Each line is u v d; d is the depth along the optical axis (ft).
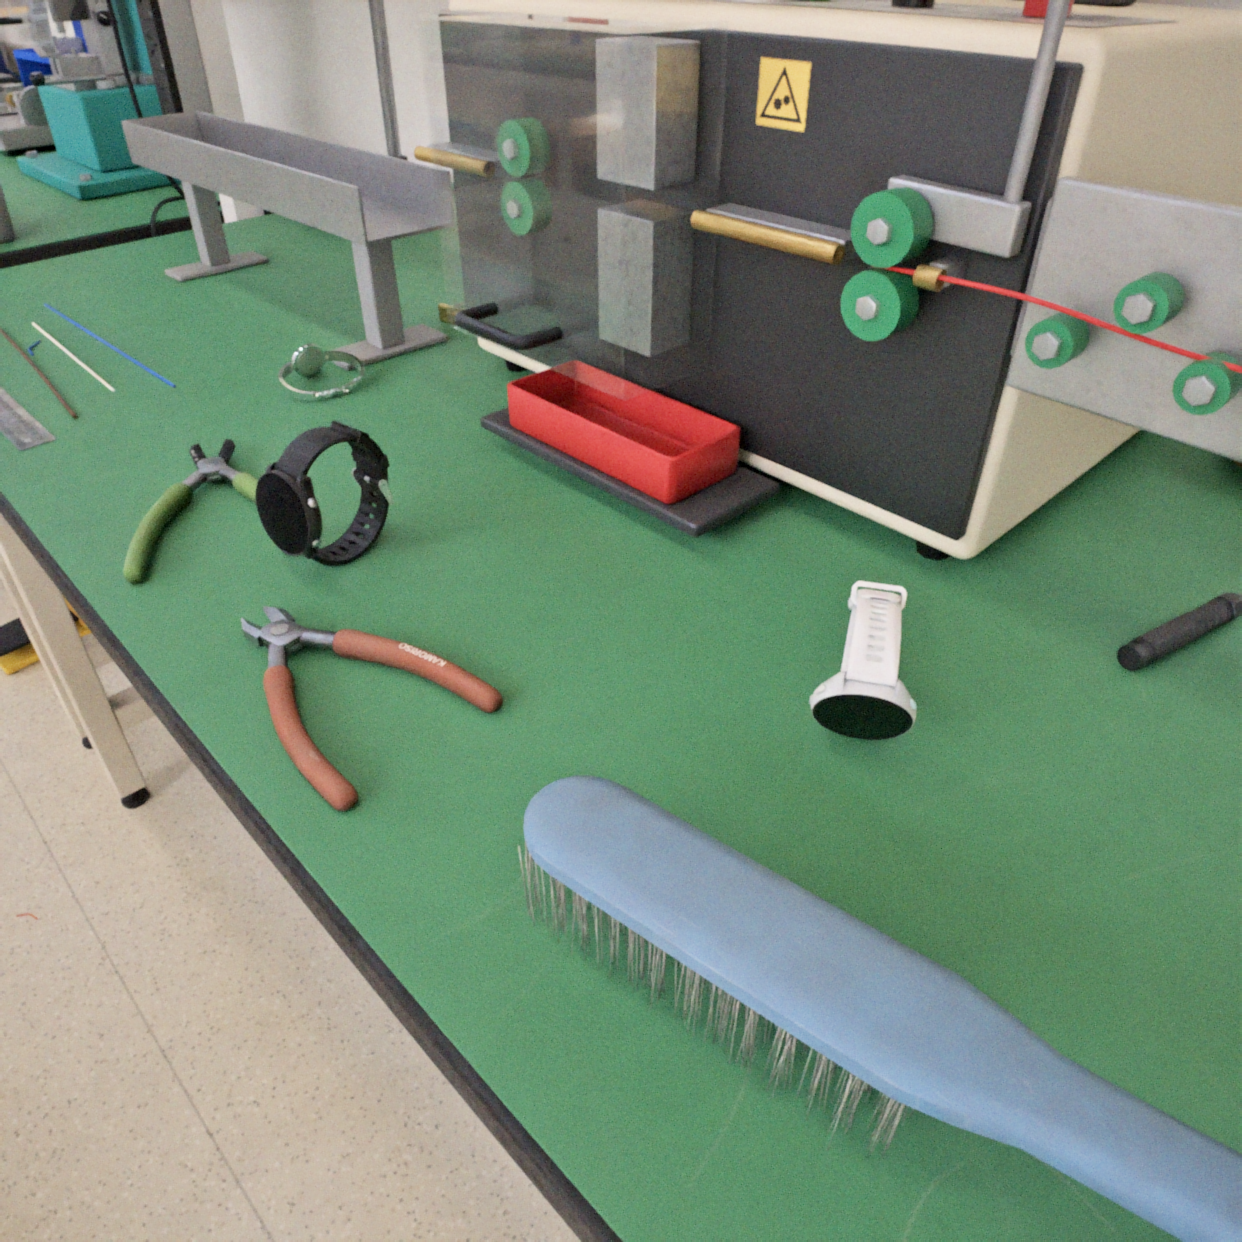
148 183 4.230
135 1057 3.412
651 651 1.484
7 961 3.728
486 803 1.226
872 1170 0.857
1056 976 1.019
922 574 1.662
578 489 1.911
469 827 1.193
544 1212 3.003
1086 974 1.020
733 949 0.844
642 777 1.265
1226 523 1.811
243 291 2.981
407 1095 3.314
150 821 4.340
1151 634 1.449
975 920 1.079
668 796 1.237
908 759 1.291
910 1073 0.747
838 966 0.825
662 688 1.412
